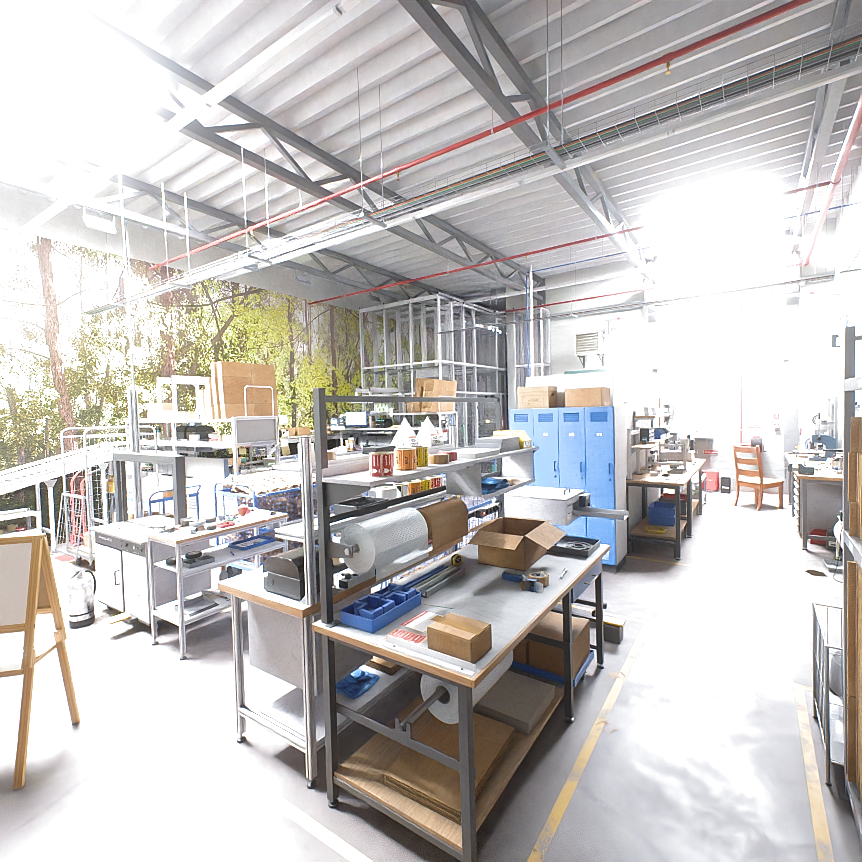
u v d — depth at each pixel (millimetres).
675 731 2601
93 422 7291
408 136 5467
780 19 4008
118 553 4131
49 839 2066
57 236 6937
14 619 2454
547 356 11599
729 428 9520
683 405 9963
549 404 5460
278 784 2307
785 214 8183
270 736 2647
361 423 10093
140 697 3061
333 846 1973
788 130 5685
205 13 3856
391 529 2152
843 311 7690
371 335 12535
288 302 10307
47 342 6831
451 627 1838
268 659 2558
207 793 2270
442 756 1835
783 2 3952
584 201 6054
